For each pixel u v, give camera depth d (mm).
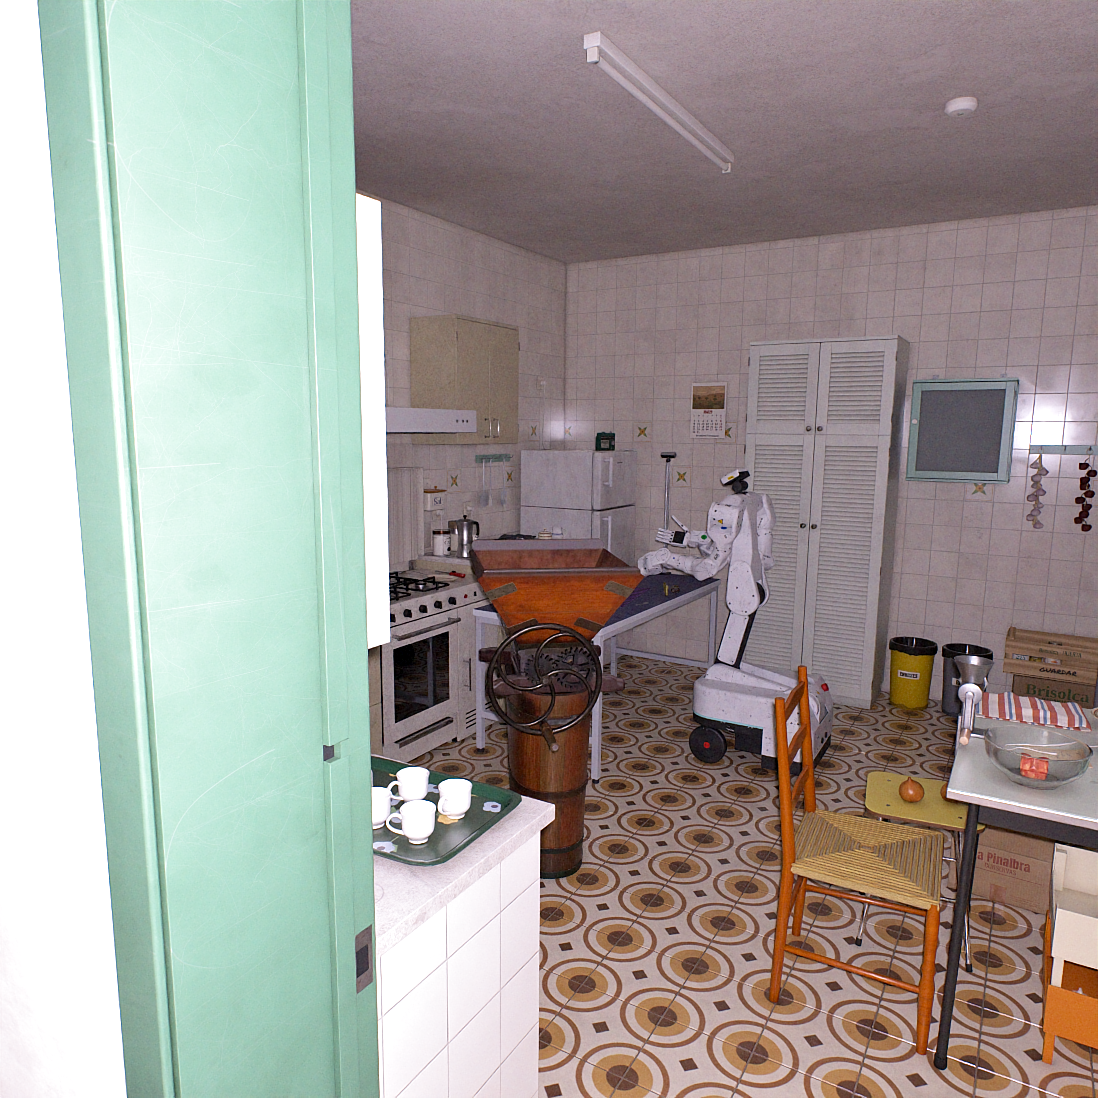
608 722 4462
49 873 802
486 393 4545
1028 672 4332
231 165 691
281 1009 826
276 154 729
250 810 769
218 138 678
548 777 2806
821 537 4675
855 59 2576
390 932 1155
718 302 5251
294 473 779
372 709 3544
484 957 1388
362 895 916
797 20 2335
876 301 4771
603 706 4719
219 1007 759
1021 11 2274
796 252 4965
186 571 688
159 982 708
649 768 3859
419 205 4304
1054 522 4456
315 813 842
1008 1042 2142
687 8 2274
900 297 4703
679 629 5691
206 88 665
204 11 658
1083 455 4348
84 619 710
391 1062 1193
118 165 609
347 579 852
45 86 622
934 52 2524
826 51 2523
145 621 664
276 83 723
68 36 599
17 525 748
